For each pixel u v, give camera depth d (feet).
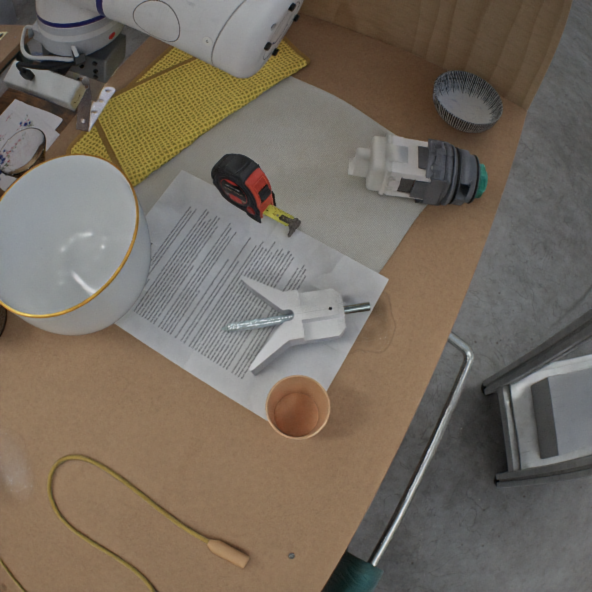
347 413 1.794
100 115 2.233
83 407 1.790
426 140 2.204
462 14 2.006
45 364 1.844
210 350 1.868
